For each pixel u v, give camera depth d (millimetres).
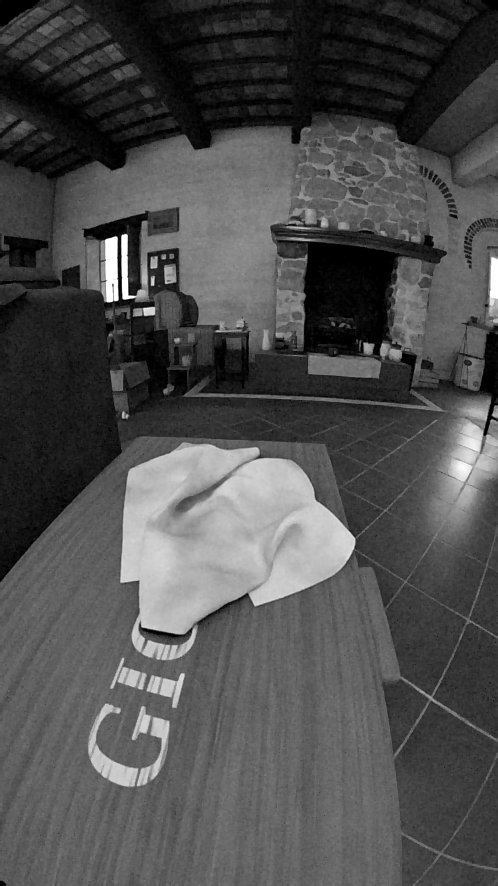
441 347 4183
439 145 2538
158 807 99
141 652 210
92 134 2246
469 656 552
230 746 147
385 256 2991
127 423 2103
